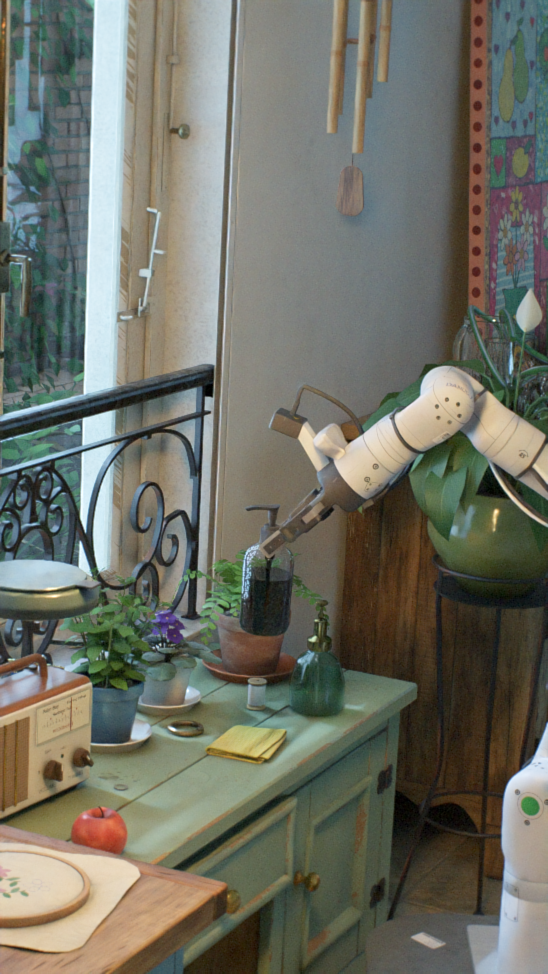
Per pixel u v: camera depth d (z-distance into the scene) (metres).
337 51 3.371
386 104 3.951
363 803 3.300
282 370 3.703
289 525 2.681
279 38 3.501
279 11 3.487
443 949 3.022
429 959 2.986
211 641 3.602
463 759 4.005
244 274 3.511
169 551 3.632
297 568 3.890
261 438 3.666
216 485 3.557
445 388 2.613
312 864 3.162
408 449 2.653
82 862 2.136
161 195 3.473
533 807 2.809
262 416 3.656
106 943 1.955
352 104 3.810
